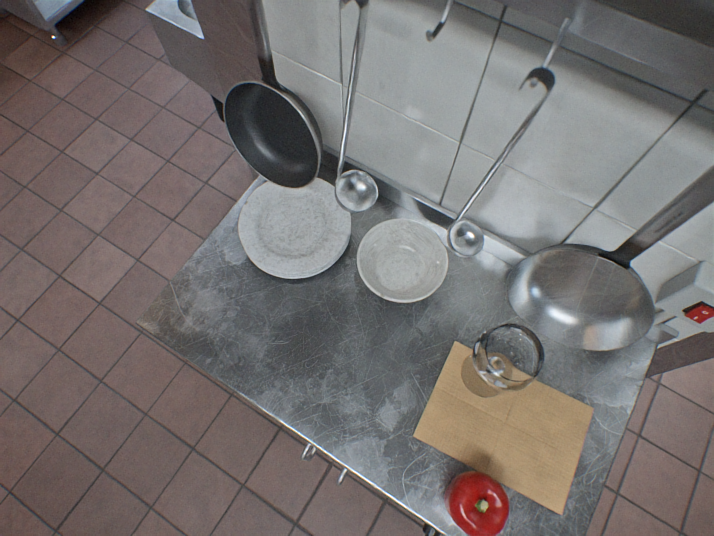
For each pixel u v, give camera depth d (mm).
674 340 782
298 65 743
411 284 815
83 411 1609
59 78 2178
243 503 1503
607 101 501
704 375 1668
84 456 1555
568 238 721
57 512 1489
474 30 520
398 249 841
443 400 751
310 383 765
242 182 1966
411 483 709
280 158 791
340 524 1481
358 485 1525
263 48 579
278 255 816
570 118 543
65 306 1753
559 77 509
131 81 2175
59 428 1587
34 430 1585
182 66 1244
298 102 658
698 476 1543
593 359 783
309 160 759
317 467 1545
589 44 462
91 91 2150
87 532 1469
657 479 1537
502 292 827
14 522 1478
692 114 462
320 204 860
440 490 705
